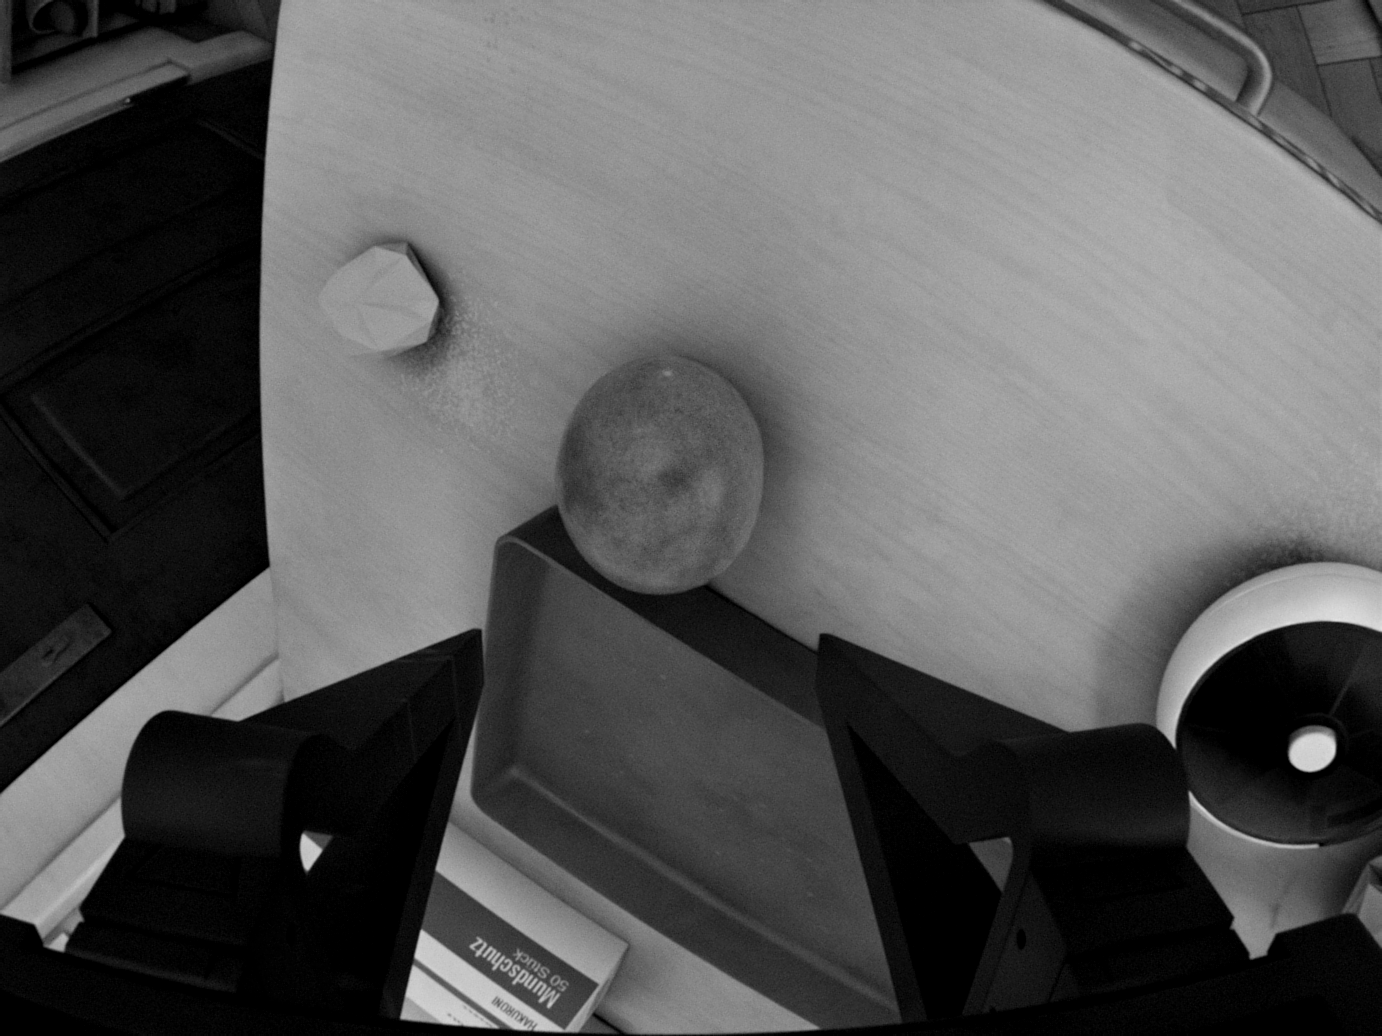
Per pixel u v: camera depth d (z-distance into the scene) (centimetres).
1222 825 21.9
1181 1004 6.6
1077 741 9.1
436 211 27.9
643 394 22.5
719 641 28.3
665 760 36.5
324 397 36.0
